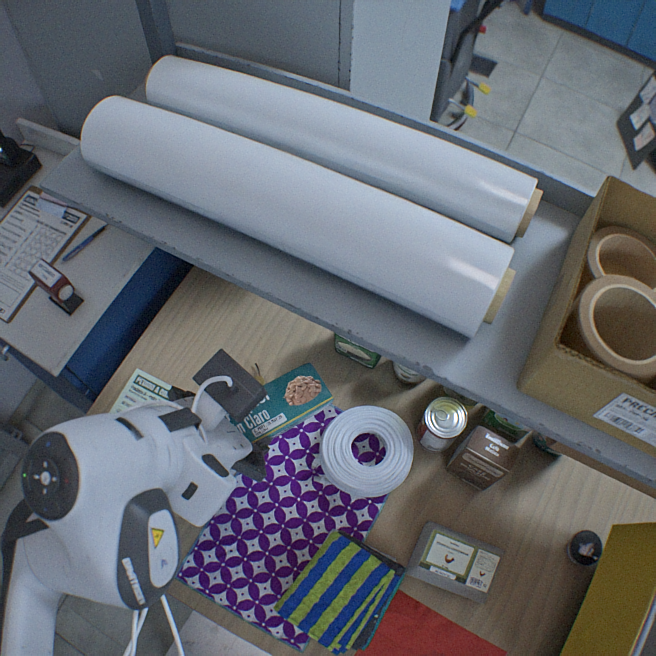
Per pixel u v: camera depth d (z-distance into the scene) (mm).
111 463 412
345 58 710
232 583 921
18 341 1017
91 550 400
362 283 542
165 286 1276
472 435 875
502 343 560
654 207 526
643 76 2974
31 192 1185
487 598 909
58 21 903
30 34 978
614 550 751
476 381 541
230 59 701
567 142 2642
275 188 529
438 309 513
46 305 1054
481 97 2776
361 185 534
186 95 640
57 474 385
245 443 640
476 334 564
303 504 985
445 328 567
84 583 415
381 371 1104
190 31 794
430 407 960
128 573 410
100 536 402
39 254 1105
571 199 620
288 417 738
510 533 961
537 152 2599
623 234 560
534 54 2992
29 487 391
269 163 538
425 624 890
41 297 1062
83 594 425
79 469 385
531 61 2955
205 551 945
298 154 634
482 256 490
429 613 899
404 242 501
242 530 964
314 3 650
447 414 952
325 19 666
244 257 604
